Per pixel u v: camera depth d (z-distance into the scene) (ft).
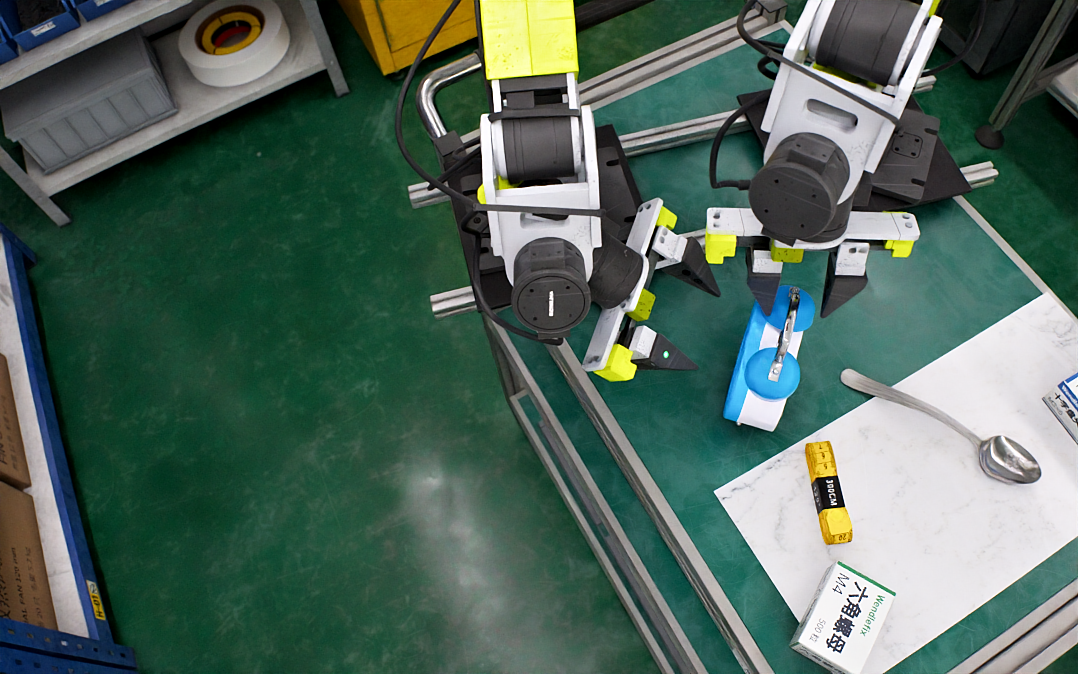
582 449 3.725
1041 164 6.498
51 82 6.311
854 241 1.986
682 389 2.593
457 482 5.565
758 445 2.488
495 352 4.563
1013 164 6.514
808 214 1.642
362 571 5.316
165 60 7.139
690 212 2.912
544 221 1.920
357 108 7.278
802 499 2.396
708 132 3.023
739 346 2.650
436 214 6.648
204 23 7.023
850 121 1.651
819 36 1.594
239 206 6.842
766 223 1.715
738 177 2.972
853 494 2.391
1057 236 6.160
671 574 3.433
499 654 5.015
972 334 2.611
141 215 6.882
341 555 5.376
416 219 6.639
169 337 6.274
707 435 2.515
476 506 5.476
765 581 2.295
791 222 1.678
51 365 6.231
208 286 6.475
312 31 6.638
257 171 7.013
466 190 2.881
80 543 5.201
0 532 4.720
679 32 7.460
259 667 5.060
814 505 2.385
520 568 5.261
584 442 3.740
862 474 2.418
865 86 1.737
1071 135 6.624
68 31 5.710
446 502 5.503
